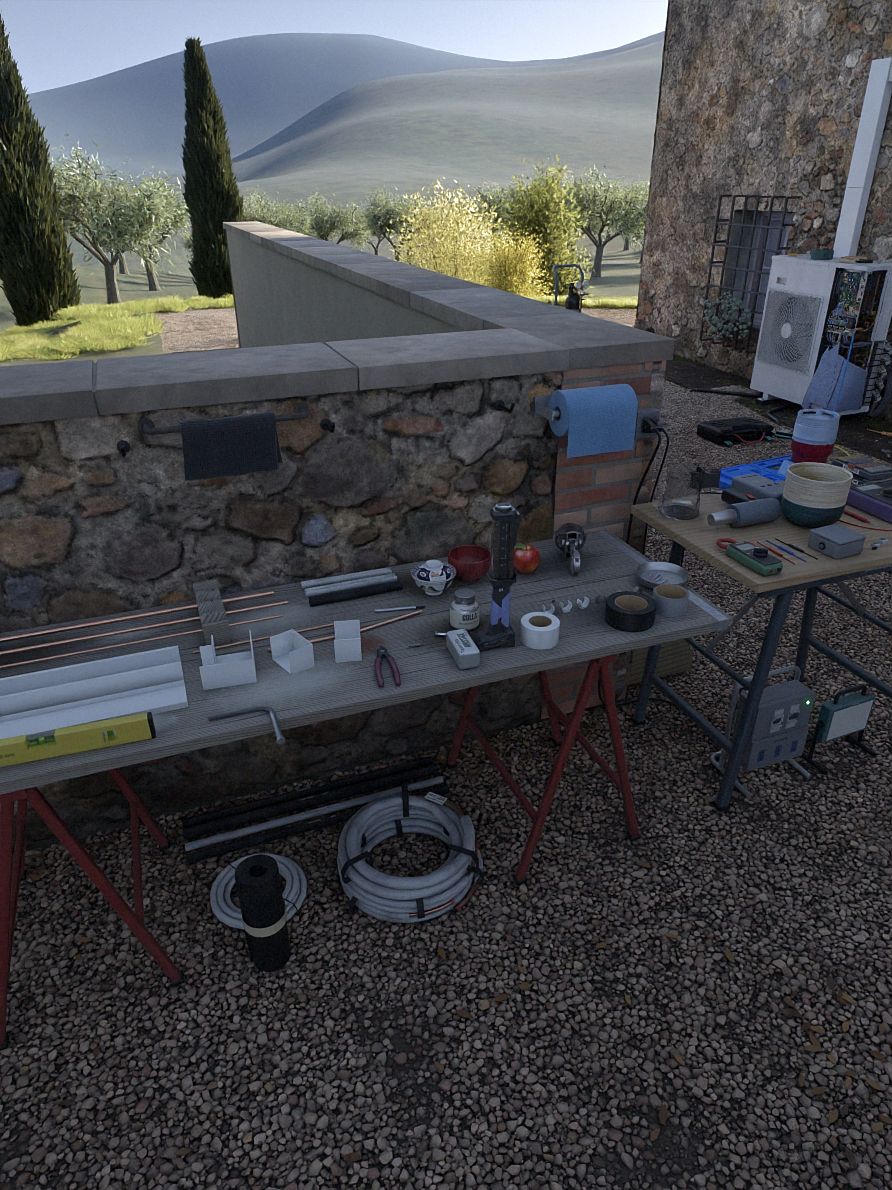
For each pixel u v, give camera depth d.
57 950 2.021
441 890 2.051
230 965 1.966
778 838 2.329
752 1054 1.761
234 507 2.086
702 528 2.290
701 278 7.833
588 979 1.925
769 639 2.166
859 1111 1.653
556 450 2.371
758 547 2.042
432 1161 1.576
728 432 5.619
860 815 2.402
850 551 2.107
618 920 2.083
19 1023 1.838
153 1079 1.719
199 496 2.050
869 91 5.717
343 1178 1.547
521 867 2.161
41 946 2.019
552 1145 1.599
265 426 1.935
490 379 2.202
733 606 3.568
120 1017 1.844
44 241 15.246
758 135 6.857
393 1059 1.765
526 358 2.180
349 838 2.154
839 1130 1.617
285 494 2.138
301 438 2.072
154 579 2.103
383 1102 1.674
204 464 1.918
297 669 1.764
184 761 2.394
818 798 2.485
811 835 2.338
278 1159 1.577
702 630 1.954
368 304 3.981
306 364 2.047
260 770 2.500
